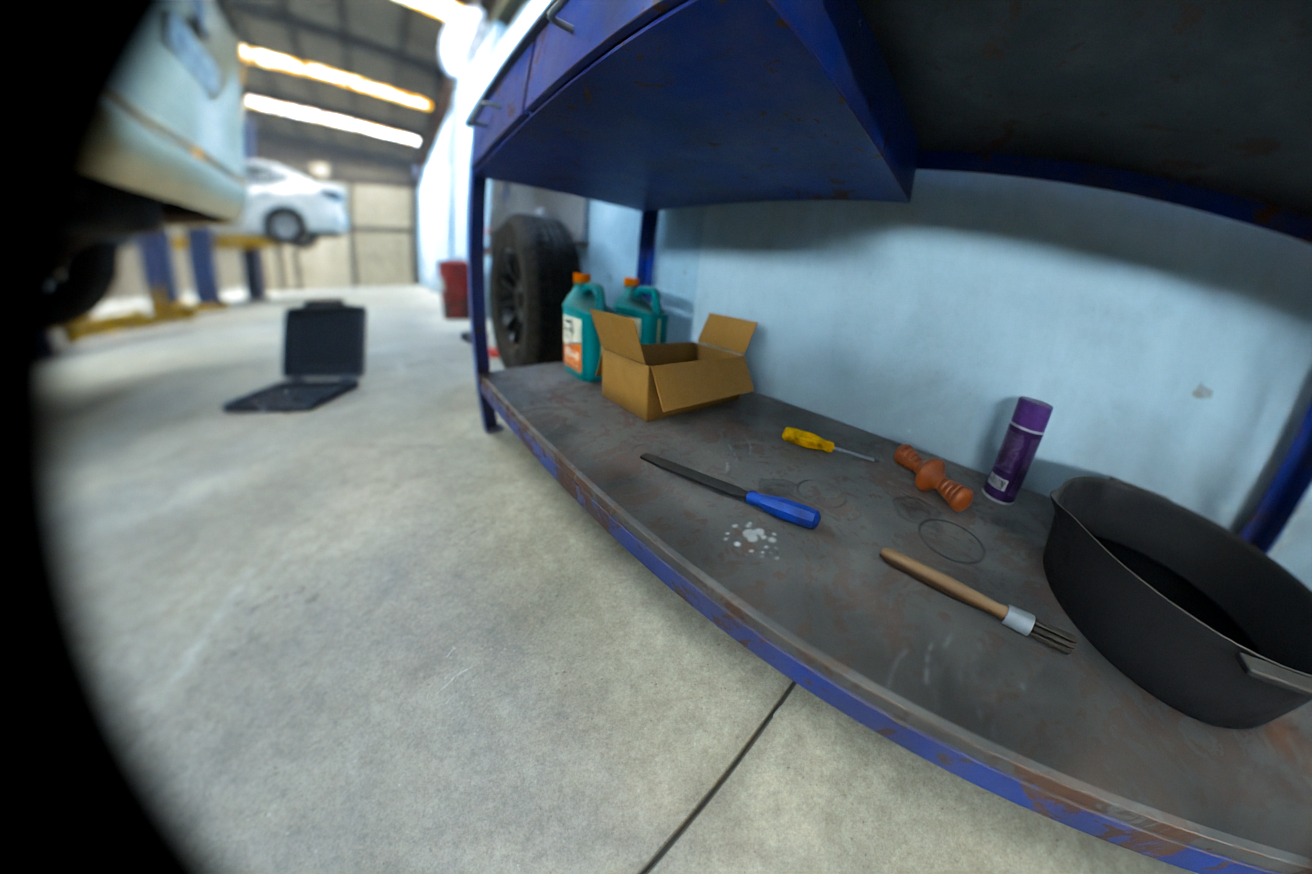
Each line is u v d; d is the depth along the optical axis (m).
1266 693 0.114
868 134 0.379
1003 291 0.605
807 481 0.546
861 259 0.763
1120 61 0.209
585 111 0.367
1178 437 0.450
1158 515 0.399
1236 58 0.124
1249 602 0.241
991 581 0.360
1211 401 0.403
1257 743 0.116
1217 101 0.179
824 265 0.819
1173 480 0.464
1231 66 0.134
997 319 0.624
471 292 0.691
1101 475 0.552
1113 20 0.168
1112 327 0.496
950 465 0.686
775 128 0.404
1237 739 0.128
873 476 0.594
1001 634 0.284
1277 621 0.193
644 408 0.664
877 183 0.546
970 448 0.710
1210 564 0.315
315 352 0.838
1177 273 0.403
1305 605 0.167
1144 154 0.332
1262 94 0.134
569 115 0.375
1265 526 0.335
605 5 0.223
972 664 0.252
